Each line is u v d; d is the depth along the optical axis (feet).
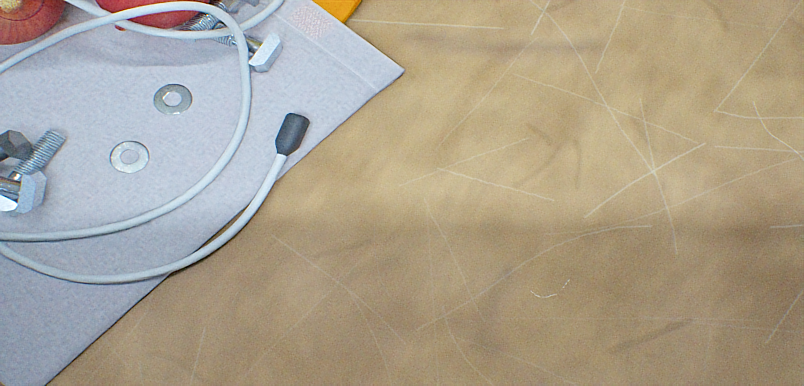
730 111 1.963
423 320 1.860
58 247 1.875
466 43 2.011
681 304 1.861
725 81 1.980
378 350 1.846
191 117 1.941
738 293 1.865
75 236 1.864
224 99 1.951
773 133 1.949
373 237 1.905
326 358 1.843
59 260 1.869
